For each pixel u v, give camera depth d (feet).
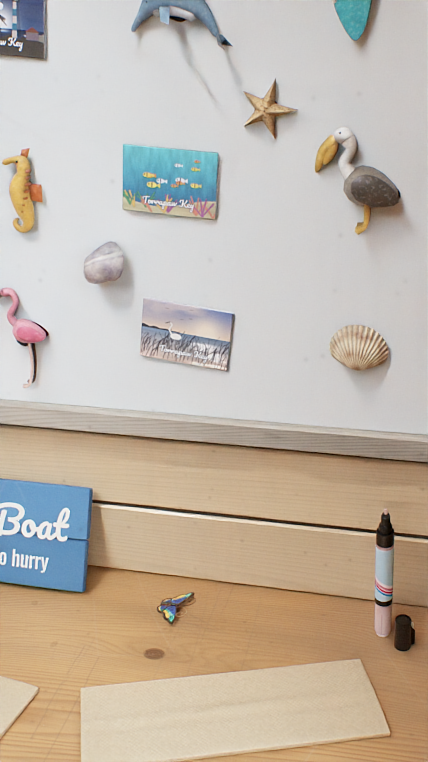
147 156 2.496
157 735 2.447
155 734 2.450
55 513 3.013
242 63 2.359
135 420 2.810
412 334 2.529
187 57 2.385
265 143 2.423
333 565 2.931
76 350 2.795
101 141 2.525
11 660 2.753
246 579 3.031
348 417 2.669
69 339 2.786
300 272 2.536
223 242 2.555
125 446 2.942
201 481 2.926
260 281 2.573
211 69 2.383
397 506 2.797
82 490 2.992
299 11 2.280
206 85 2.401
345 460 2.779
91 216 2.616
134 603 2.980
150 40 2.391
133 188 2.540
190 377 2.739
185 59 2.388
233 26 2.330
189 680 2.633
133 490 3.000
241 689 2.596
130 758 2.380
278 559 2.971
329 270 2.515
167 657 2.746
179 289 2.639
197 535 3.009
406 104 2.305
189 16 2.310
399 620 2.715
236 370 2.695
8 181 2.635
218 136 2.445
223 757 2.398
